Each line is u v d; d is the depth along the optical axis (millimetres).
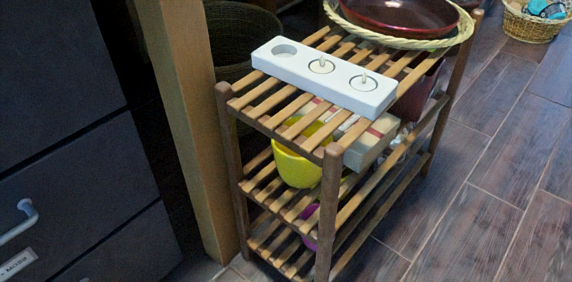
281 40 666
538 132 1278
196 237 977
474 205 1059
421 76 659
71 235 596
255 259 935
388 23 750
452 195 1083
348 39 1201
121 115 574
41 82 464
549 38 1685
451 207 1053
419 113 832
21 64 439
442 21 758
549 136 1264
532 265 931
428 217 1028
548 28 1634
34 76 455
